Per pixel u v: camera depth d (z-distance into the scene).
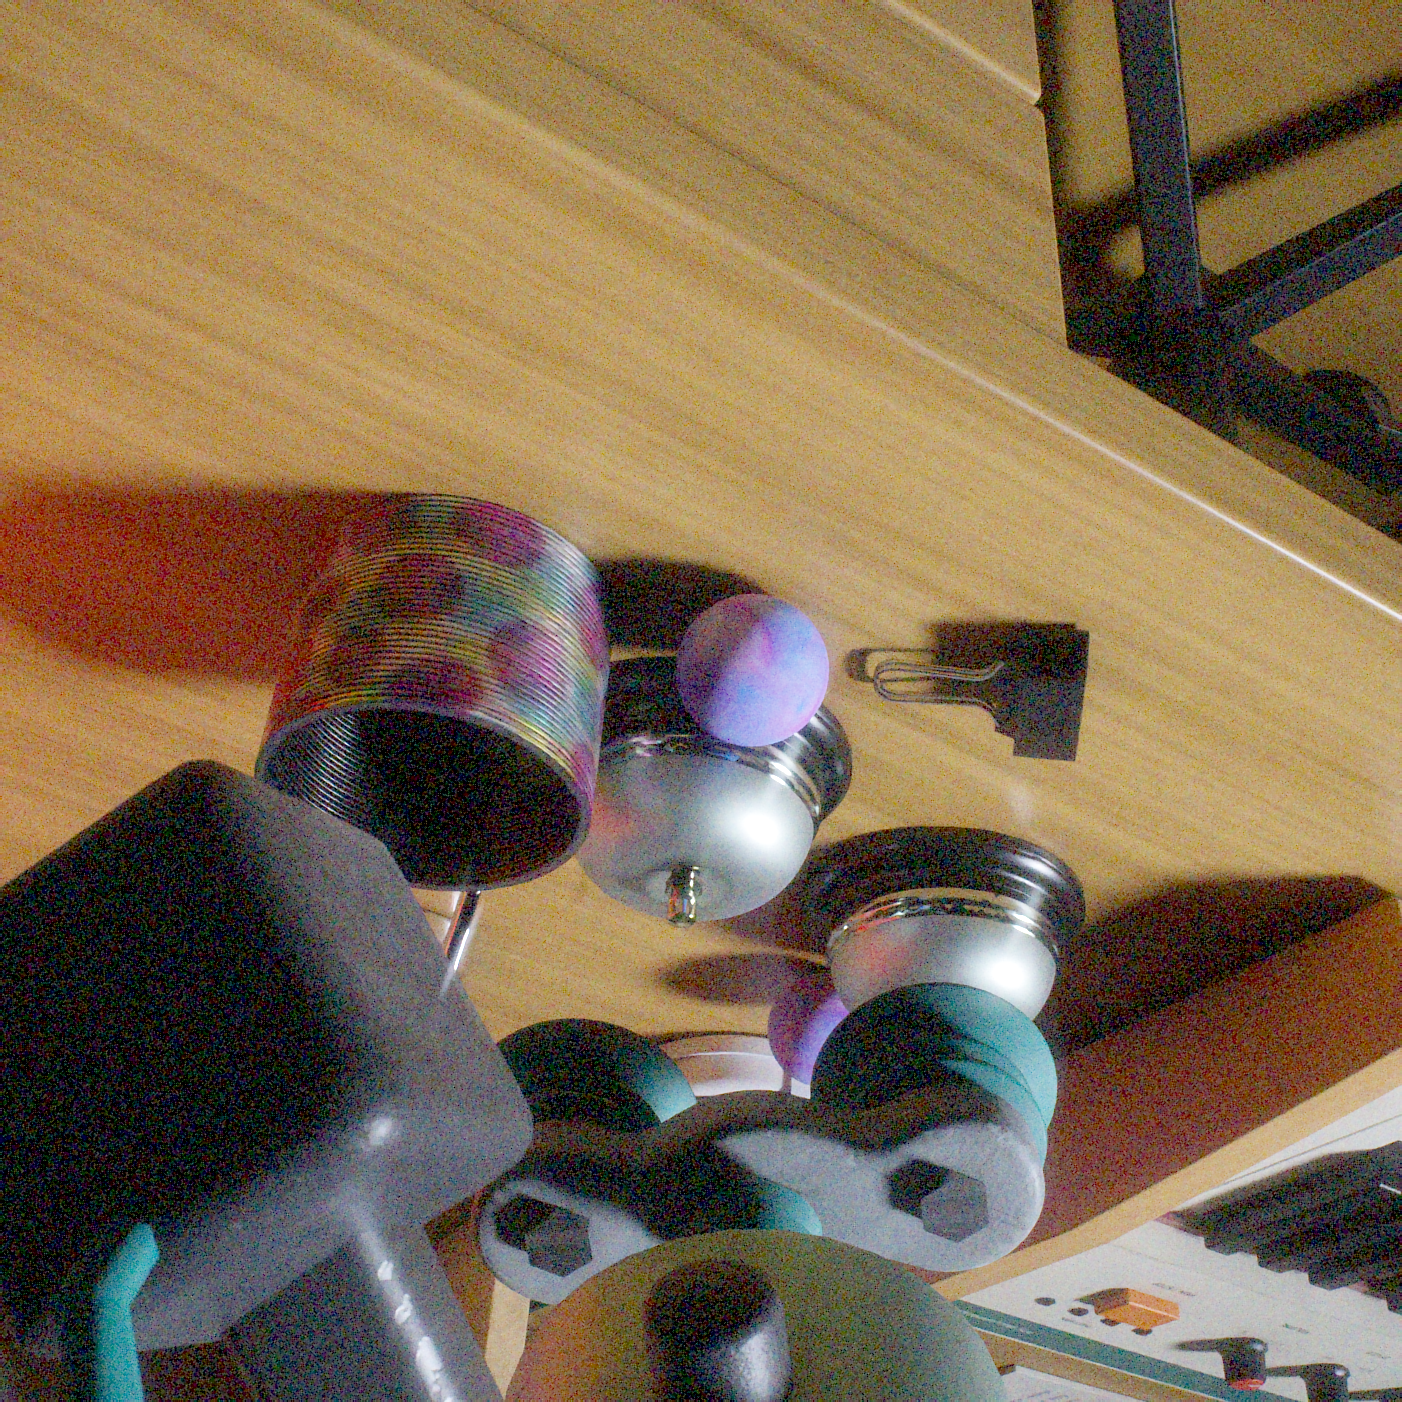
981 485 0.389
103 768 0.502
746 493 0.396
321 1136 0.084
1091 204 1.203
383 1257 0.097
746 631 0.402
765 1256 0.165
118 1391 0.076
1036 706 0.424
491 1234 0.216
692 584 0.422
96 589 0.438
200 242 0.349
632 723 0.454
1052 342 0.387
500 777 0.442
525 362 0.369
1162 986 0.562
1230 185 1.183
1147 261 1.086
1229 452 0.407
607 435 0.385
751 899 0.458
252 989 0.086
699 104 0.392
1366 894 0.512
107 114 0.326
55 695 0.475
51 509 0.415
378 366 0.373
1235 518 0.394
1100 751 0.464
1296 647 0.426
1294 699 0.442
